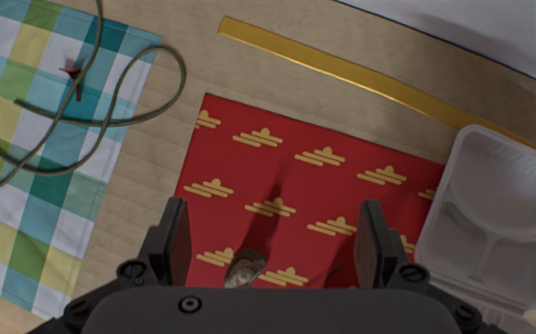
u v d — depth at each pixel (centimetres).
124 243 54.6
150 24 55.7
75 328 13.4
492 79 53.3
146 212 54.6
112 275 54.5
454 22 48.5
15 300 54.9
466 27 48.4
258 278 53.6
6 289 55.1
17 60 56.4
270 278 53.5
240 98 54.7
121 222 54.7
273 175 54.1
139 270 14.9
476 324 13.2
